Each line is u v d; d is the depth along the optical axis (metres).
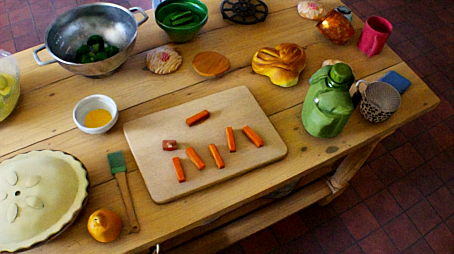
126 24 1.022
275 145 0.902
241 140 0.904
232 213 1.522
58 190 0.740
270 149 0.895
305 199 1.574
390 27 1.077
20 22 2.389
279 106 0.994
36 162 0.773
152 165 0.852
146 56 1.053
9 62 1.026
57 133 0.906
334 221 1.758
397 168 1.939
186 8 1.113
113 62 0.916
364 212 1.791
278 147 0.899
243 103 0.965
